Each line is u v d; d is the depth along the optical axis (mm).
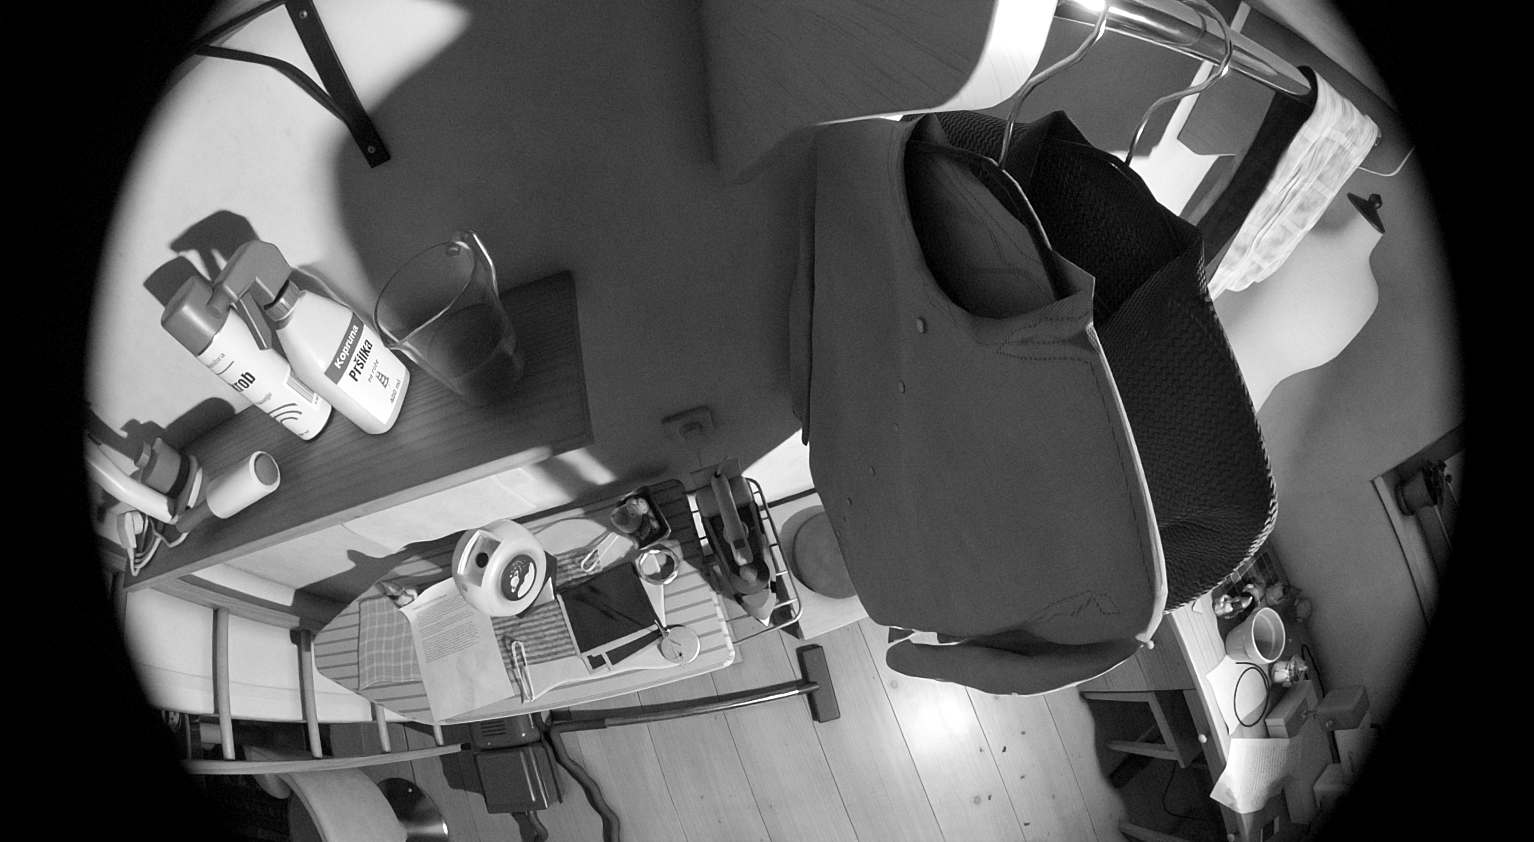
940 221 271
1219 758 665
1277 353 610
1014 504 235
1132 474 153
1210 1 298
